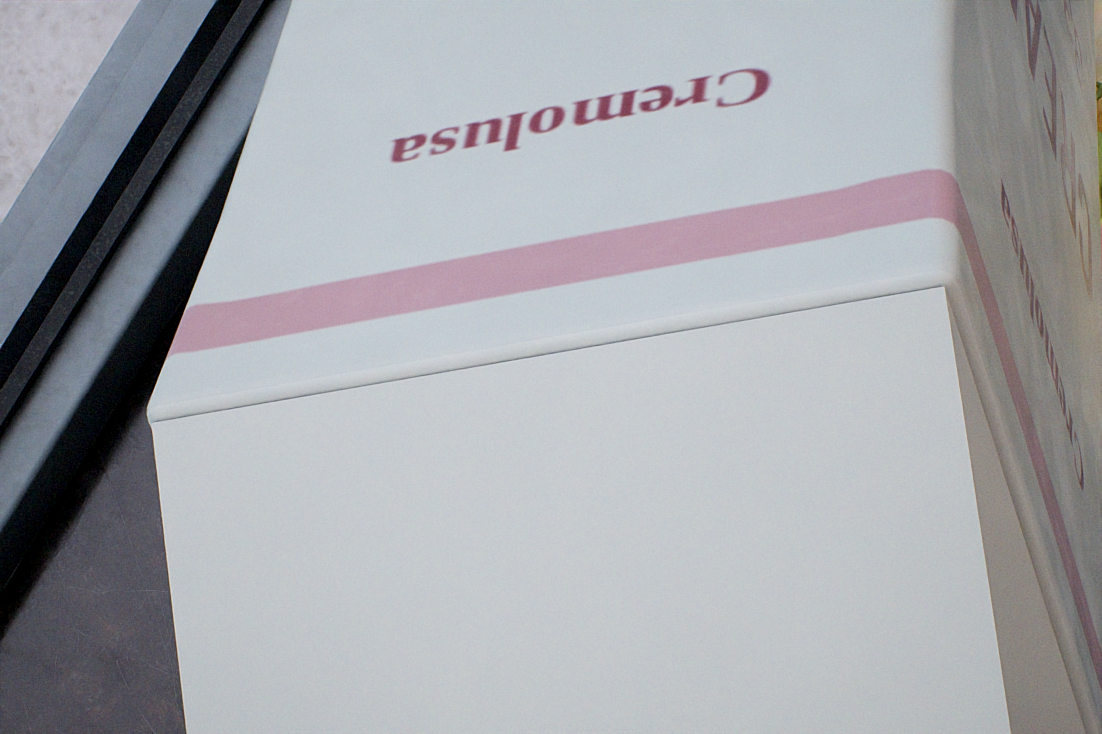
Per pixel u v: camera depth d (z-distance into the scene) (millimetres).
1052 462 251
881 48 243
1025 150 267
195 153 1157
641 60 253
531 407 227
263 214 255
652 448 224
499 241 240
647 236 233
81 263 1149
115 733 1164
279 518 234
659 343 224
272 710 233
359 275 243
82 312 1153
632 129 246
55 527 1182
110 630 1172
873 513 218
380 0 277
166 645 1167
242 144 1159
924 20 243
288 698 232
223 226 255
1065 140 297
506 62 260
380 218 248
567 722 225
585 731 224
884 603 217
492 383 229
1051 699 244
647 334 225
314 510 233
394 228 246
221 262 251
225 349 241
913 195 225
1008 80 265
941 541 216
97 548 1178
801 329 221
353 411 232
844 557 218
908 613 217
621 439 225
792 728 219
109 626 1172
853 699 217
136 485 1180
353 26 275
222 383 237
